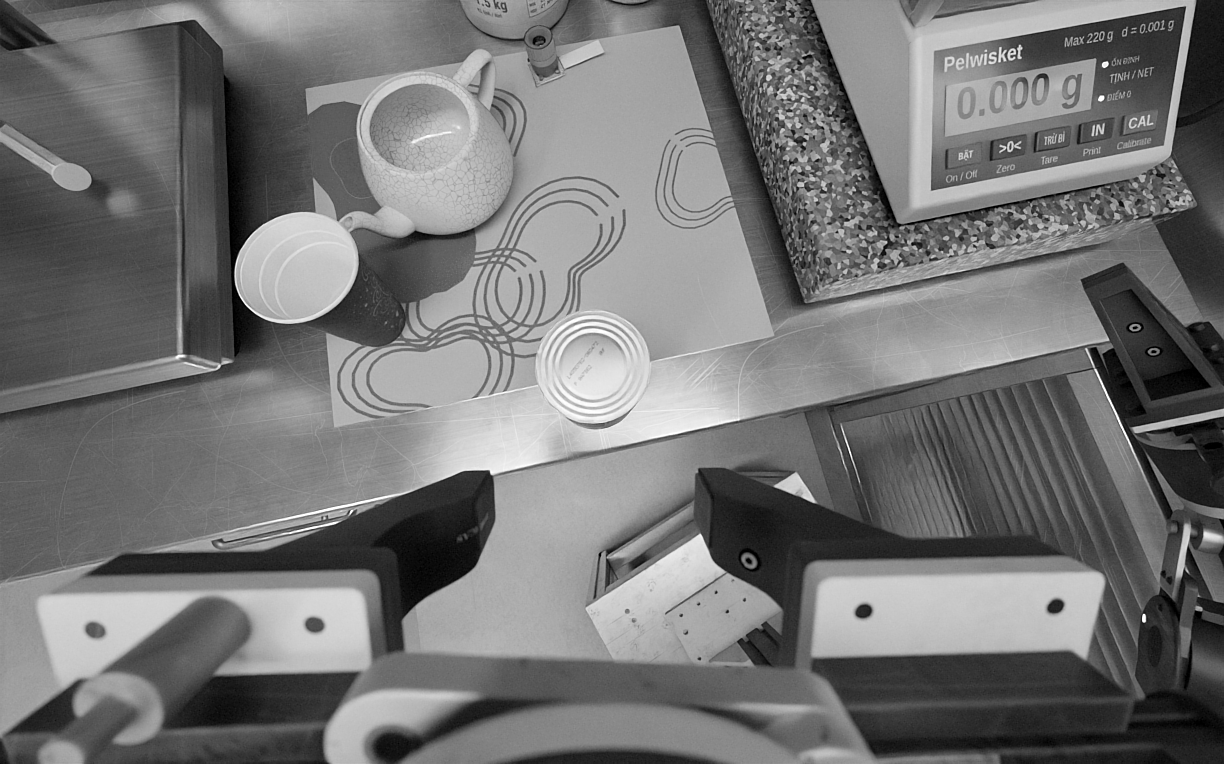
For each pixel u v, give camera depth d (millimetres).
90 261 318
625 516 1228
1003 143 310
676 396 386
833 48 366
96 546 357
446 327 395
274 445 375
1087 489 574
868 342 398
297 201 424
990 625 65
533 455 375
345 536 92
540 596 1183
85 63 354
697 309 400
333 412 379
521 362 389
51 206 327
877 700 58
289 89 451
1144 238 421
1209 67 392
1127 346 242
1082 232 361
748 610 735
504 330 395
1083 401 548
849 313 404
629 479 1249
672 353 392
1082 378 544
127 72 353
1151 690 282
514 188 425
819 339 398
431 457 374
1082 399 549
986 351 397
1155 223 381
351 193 423
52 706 56
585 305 401
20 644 1151
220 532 360
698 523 134
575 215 420
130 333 307
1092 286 245
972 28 290
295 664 61
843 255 348
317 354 392
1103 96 310
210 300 336
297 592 59
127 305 311
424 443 376
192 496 366
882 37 314
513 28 450
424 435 378
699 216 420
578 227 417
